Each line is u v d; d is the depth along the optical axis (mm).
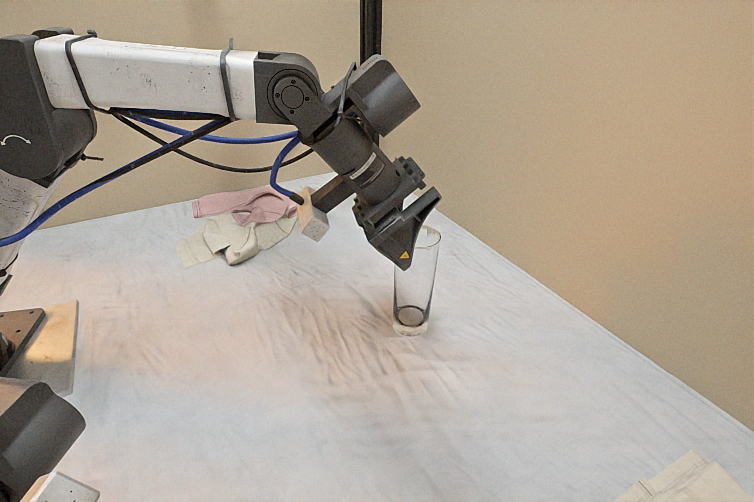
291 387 541
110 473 444
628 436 489
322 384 545
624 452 473
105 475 442
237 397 527
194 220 906
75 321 625
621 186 561
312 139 430
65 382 530
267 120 402
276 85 381
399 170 501
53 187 443
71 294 691
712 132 455
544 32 603
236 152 986
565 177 635
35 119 360
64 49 349
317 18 927
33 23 707
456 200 890
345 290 711
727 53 426
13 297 682
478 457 465
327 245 830
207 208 938
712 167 463
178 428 489
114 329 624
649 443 482
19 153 373
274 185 480
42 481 190
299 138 436
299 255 798
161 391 532
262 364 572
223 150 969
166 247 815
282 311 664
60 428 265
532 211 711
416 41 870
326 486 436
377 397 530
